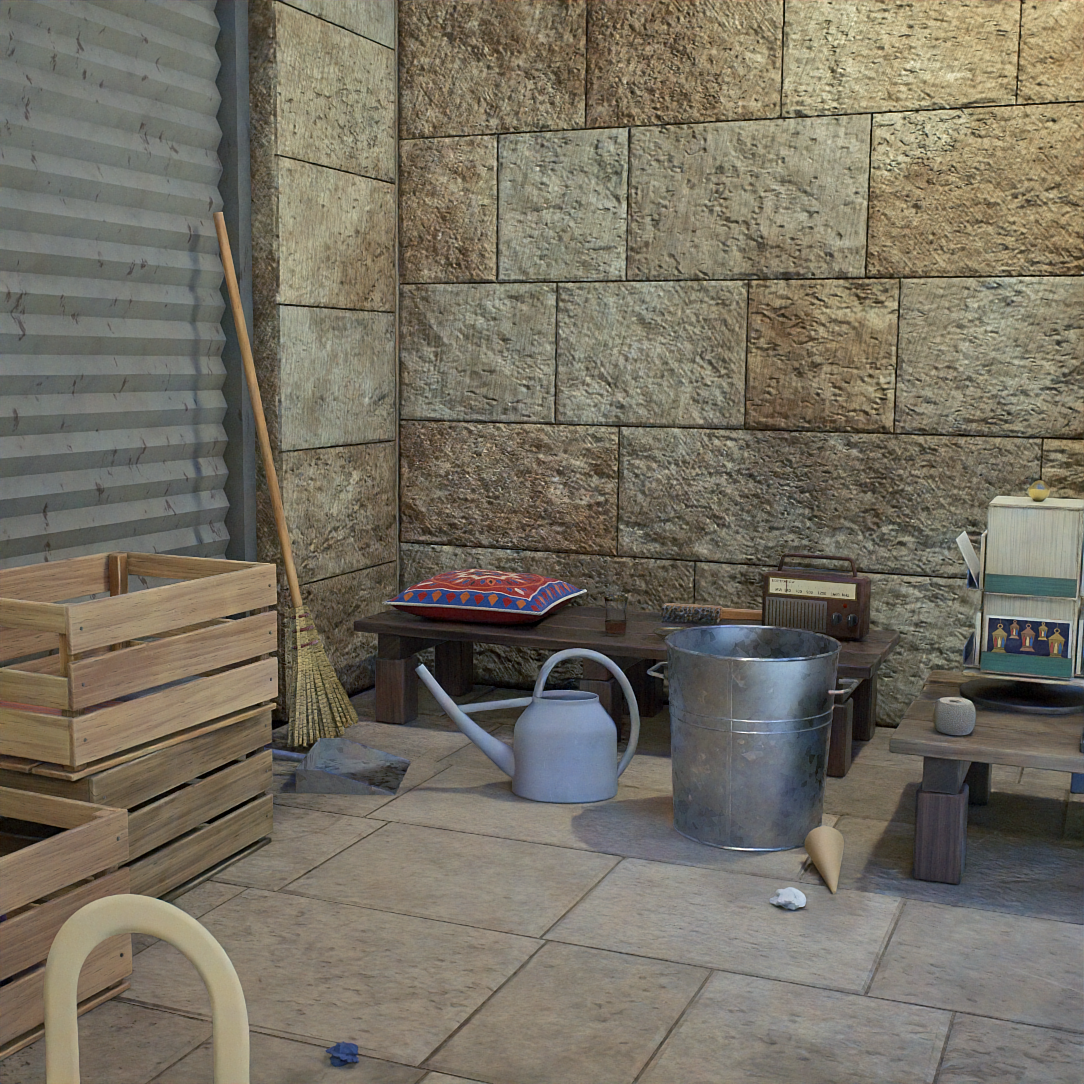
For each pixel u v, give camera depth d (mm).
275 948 2137
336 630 3656
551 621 3459
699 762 2595
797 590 3283
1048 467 3264
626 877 2445
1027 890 2404
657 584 3661
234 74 3247
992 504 2617
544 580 3514
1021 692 2666
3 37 2639
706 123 3476
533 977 2046
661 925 2238
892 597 3435
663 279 3563
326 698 3275
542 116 3629
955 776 2397
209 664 2346
